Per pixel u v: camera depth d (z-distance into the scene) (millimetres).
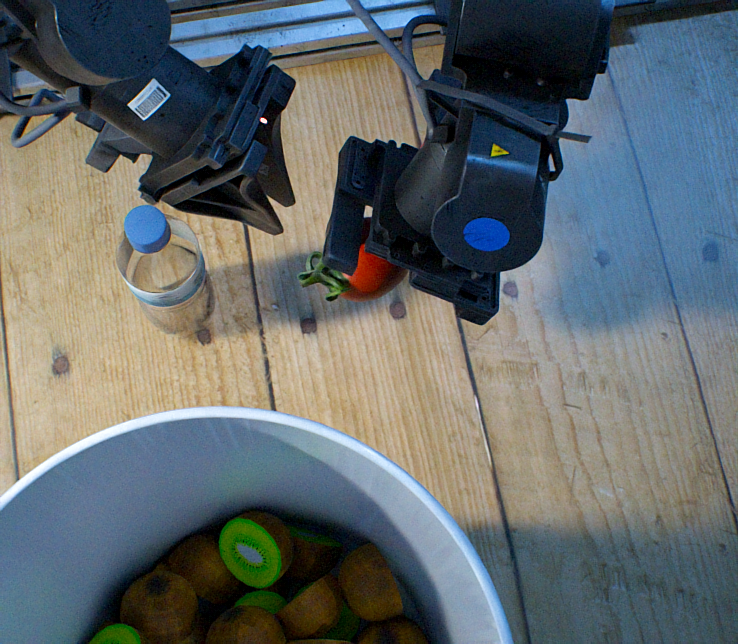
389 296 934
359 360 918
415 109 986
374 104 987
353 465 569
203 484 689
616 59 1003
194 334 922
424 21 639
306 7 968
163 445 577
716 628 859
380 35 571
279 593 838
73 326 923
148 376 911
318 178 965
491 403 909
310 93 989
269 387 910
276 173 700
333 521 801
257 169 613
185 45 964
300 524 864
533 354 921
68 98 591
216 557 794
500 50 546
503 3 529
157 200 668
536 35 534
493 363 918
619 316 932
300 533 827
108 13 526
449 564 577
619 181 968
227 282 936
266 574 779
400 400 908
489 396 910
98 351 917
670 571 871
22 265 938
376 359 918
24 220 950
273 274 939
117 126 625
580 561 872
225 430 565
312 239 948
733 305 936
